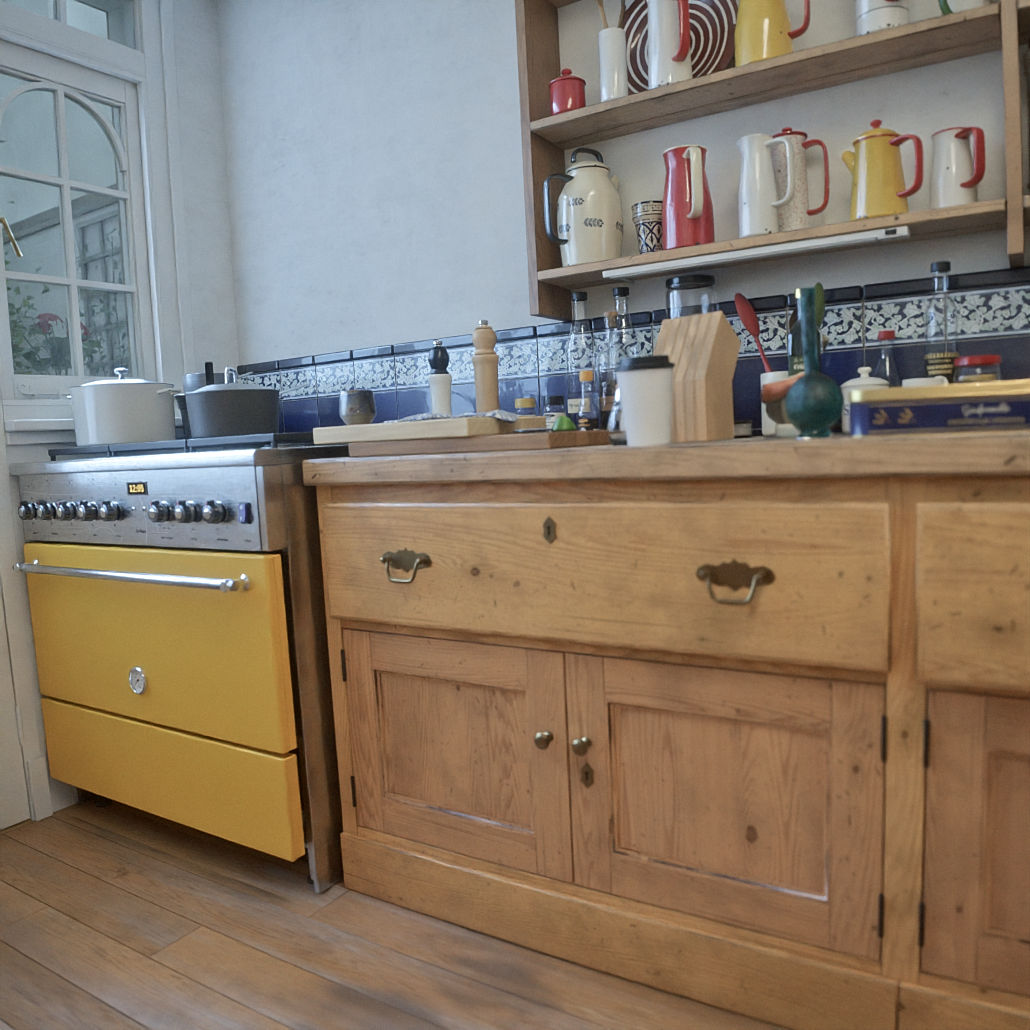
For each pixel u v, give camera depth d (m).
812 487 1.131
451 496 1.455
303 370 2.451
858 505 1.079
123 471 1.767
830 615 1.112
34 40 2.027
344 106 2.274
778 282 1.720
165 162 2.364
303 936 1.529
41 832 1.994
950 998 1.092
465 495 1.439
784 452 1.118
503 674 1.439
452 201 2.122
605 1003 1.306
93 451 1.934
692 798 1.287
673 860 1.313
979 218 1.405
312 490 1.644
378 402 2.313
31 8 5.139
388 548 1.511
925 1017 1.111
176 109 2.376
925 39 1.414
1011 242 1.359
